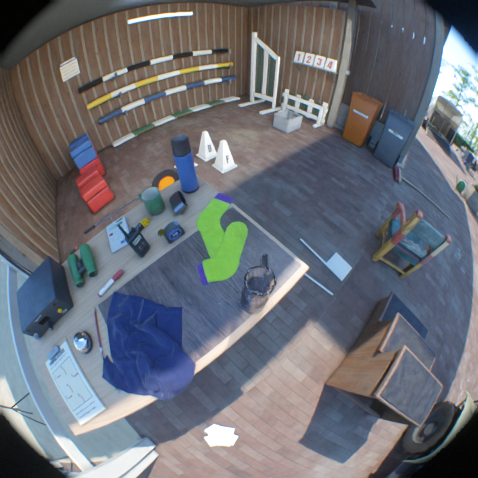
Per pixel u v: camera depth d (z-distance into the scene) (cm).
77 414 23.9
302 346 106.9
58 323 44.4
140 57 184.8
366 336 96.4
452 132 399.2
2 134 51.5
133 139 266.8
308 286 131.5
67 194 195.6
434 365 71.6
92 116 203.7
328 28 150.5
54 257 128.0
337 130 290.7
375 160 239.9
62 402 24.6
